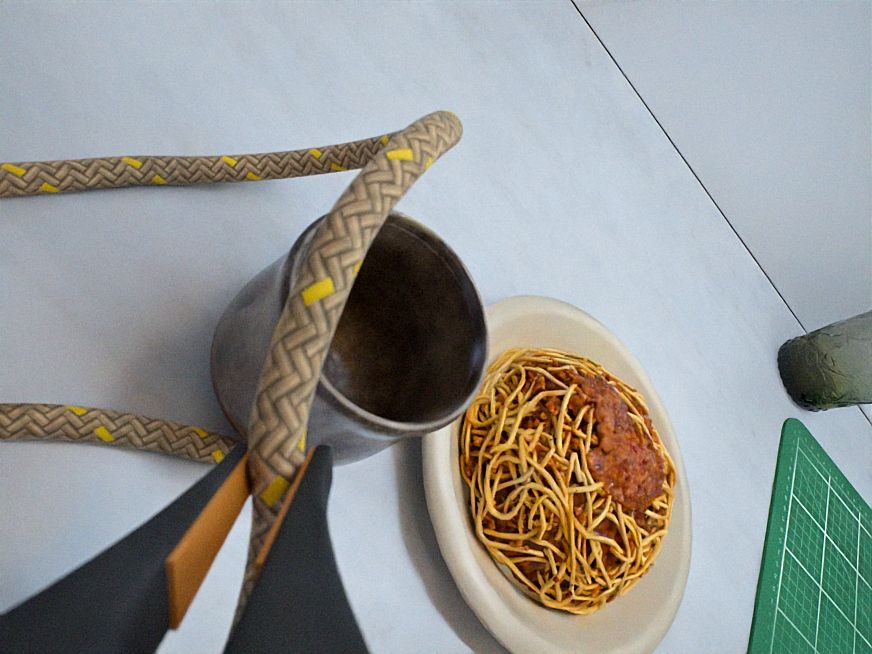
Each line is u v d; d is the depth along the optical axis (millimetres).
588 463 302
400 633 269
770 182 561
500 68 456
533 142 450
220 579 234
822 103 505
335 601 86
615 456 307
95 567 93
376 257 251
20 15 259
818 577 480
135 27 289
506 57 466
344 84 357
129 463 229
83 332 234
